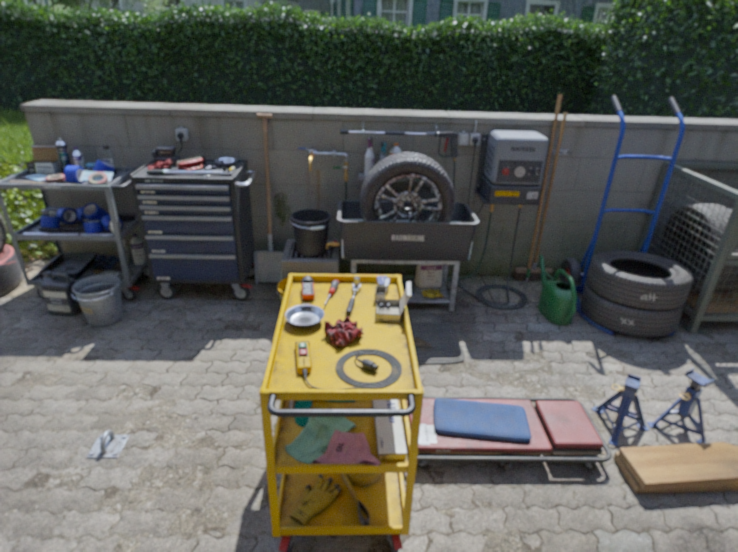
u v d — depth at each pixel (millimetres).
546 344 3174
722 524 2038
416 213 3250
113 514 1990
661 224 3697
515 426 2308
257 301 3546
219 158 3407
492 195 3415
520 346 3145
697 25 6731
